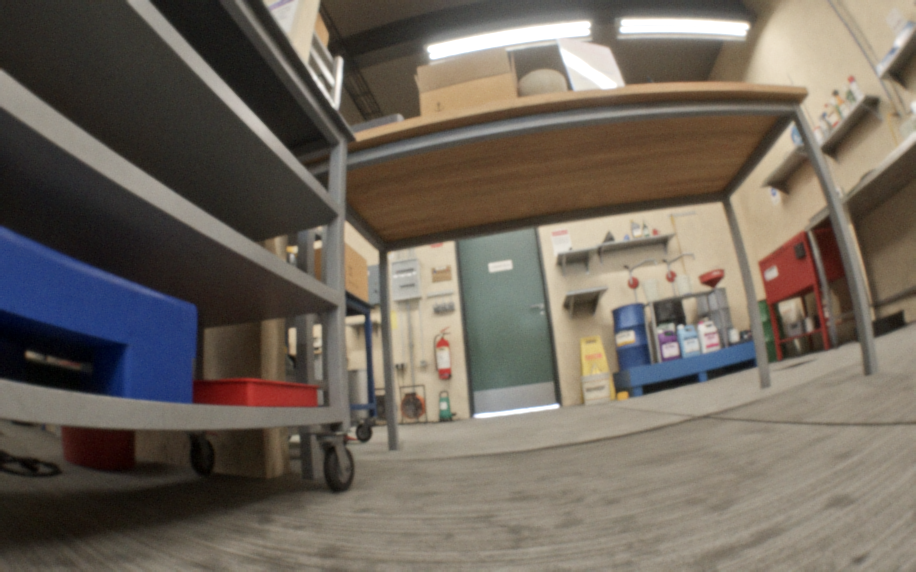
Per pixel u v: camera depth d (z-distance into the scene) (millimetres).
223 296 714
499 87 1097
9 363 298
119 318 336
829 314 1877
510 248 4517
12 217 289
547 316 4219
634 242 3916
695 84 915
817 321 2378
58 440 952
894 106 1216
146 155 566
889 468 195
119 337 332
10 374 297
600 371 3519
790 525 226
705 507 362
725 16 2657
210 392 597
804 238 2136
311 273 1077
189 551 341
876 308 1735
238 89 764
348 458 818
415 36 3264
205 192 727
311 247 1094
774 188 2923
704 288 3780
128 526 365
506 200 1522
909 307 1368
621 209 1606
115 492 514
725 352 2919
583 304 4045
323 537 463
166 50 381
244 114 559
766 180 2892
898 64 1011
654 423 1222
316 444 955
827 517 200
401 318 4407
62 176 267
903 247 1405
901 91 1111
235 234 526
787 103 878
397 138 1096
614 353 3850
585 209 1641
